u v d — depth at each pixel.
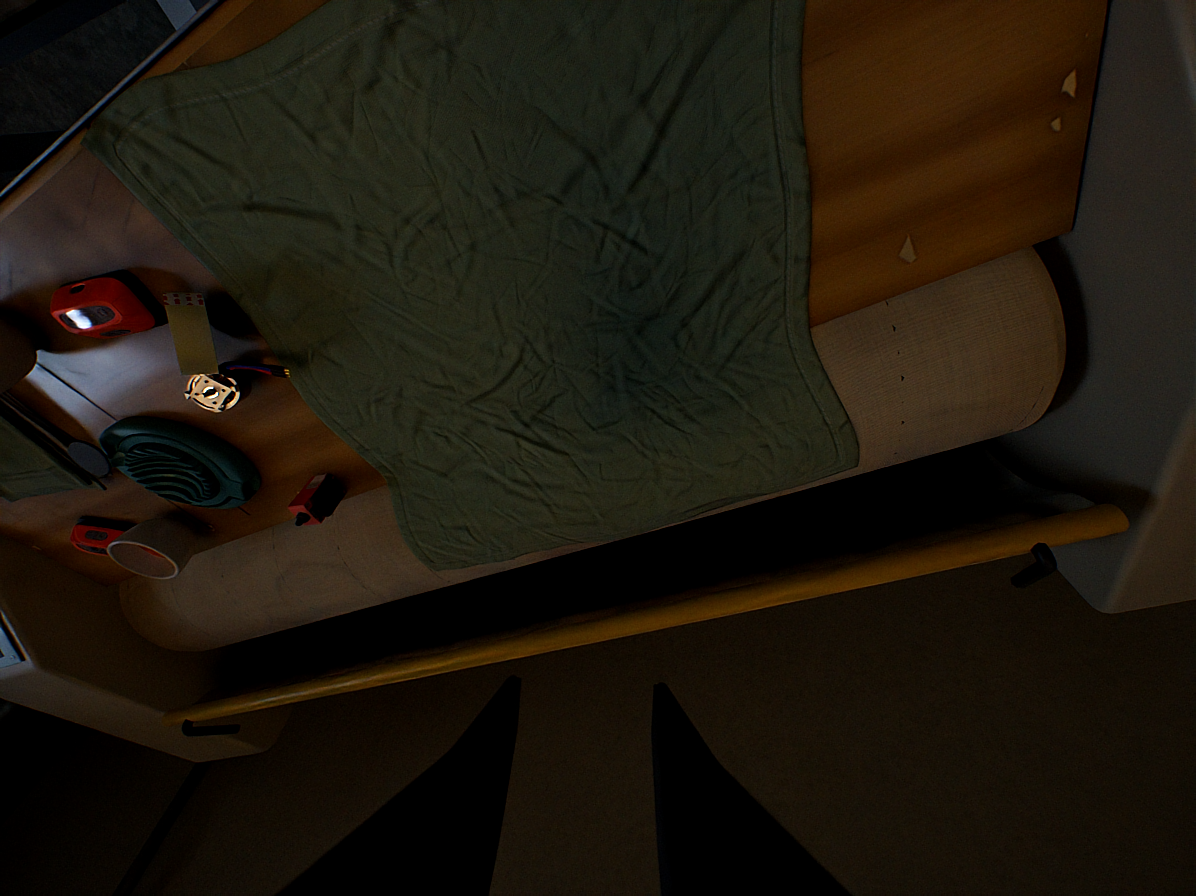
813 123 0.238
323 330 0.321
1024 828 0.349
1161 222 0.219
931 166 0.249
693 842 0.064
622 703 0.558
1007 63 0.221
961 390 0.295
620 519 0.382
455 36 0.220
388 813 0.059
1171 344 0.234
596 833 0.469
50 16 0.279
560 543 0.408
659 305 0.304
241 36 0.223
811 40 0.218
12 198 0.273
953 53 0.219
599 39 0.219
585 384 0.343
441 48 0.223
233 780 0.737
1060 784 0.357
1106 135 0.231
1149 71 0.202
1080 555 0.366
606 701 0.569
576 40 0.220
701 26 0.215
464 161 0.254
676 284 0.294
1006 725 0.396
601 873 0.442
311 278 0.298
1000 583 0.478
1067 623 0.429
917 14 0.211
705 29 0.216
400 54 0.224
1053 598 0.448
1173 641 0.388
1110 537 0.325
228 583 0.487
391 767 0.630
